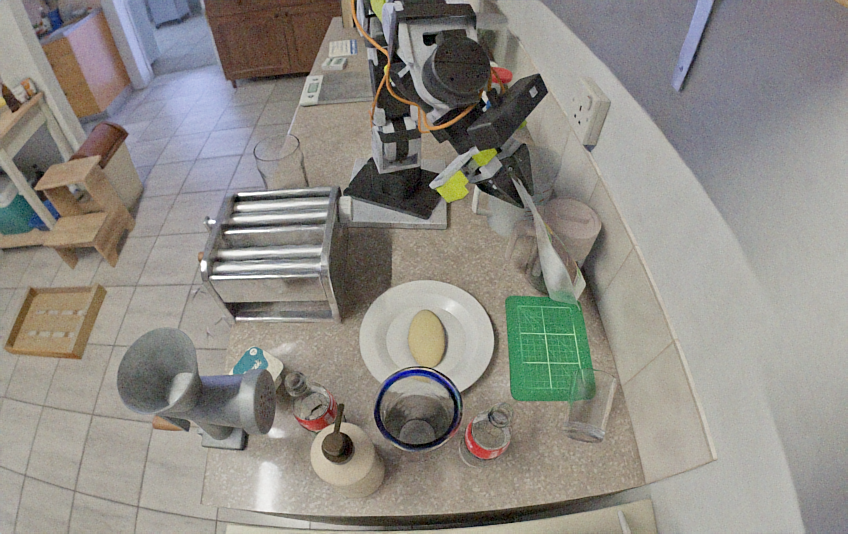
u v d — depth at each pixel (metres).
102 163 1.732
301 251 0.551
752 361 0.295
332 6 2.479
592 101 0.556
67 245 1.611
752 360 0.295
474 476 0.471
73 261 1.804
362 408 0.528
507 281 0.659
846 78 0.167
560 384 0.543
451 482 0.467
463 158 0.416
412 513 0.443
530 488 0.458
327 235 0.541
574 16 0.622
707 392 0.359
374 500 0.453
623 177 0.537
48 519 1.027
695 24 0.321
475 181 0.449
